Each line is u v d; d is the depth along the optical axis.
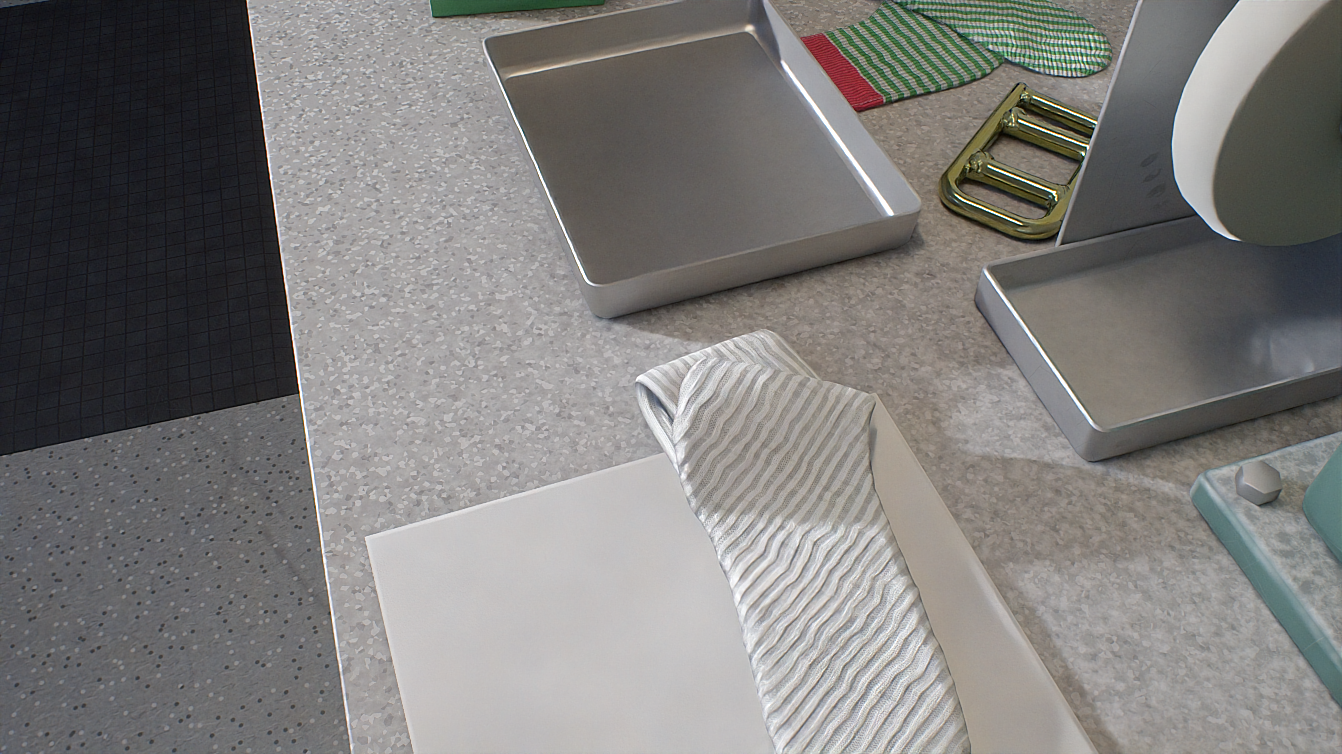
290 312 0.517
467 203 0.566
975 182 0.579
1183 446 0.471
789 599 0.415
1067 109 0.603
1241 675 0.404
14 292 1.787
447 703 0.394
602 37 0.639
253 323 1.747
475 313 0.517
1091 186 0.495
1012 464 0.464
